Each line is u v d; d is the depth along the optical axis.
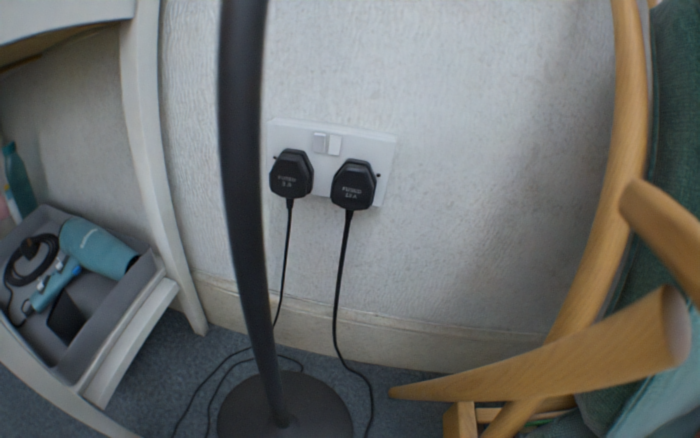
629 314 0.082
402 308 0.490
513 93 0.267
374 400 0.513
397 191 0.364
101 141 0.384
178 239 0.433
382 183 0.324
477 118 0.294
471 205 0.358
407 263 0.429
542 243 0.370
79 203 0.494
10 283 0.282
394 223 0.392
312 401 0.479
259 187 0.143
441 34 0.248
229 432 0.395
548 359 0.129
